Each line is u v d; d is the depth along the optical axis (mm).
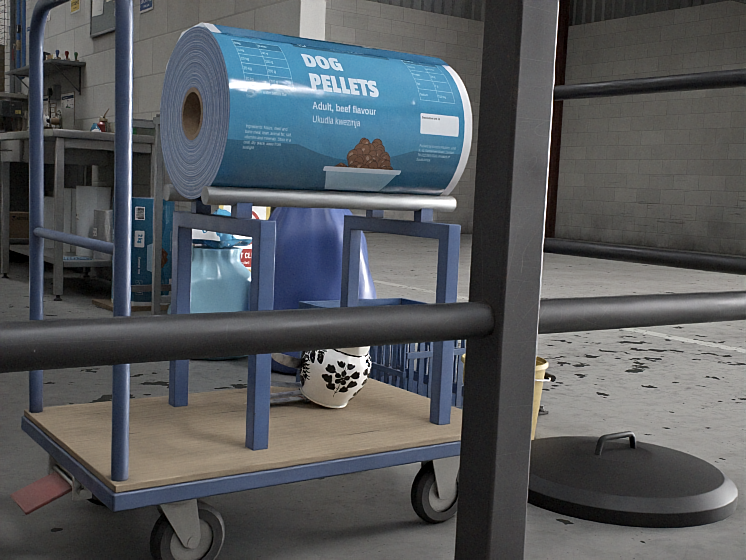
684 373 3520
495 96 1026
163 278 4574
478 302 1042
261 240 1544
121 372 1373
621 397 3042
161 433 1661
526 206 1029
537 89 1019
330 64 1667
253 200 1623
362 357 1878
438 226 1793
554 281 7061
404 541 1713
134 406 1847
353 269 2063
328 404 1888
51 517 1757
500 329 1029
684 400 3042
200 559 1554
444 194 1877
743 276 8390
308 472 1556
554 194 14438
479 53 14091
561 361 3653
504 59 1014
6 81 7728
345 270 2066
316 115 1618
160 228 4030
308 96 1610
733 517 1932
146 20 5165
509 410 1047
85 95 6061
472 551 1073
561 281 7088
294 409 1880
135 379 2980
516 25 998
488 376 1045
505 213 1017
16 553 1586
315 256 3091
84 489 1523
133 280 4506
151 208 4493
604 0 13727
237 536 1701
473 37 13993
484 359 1050
